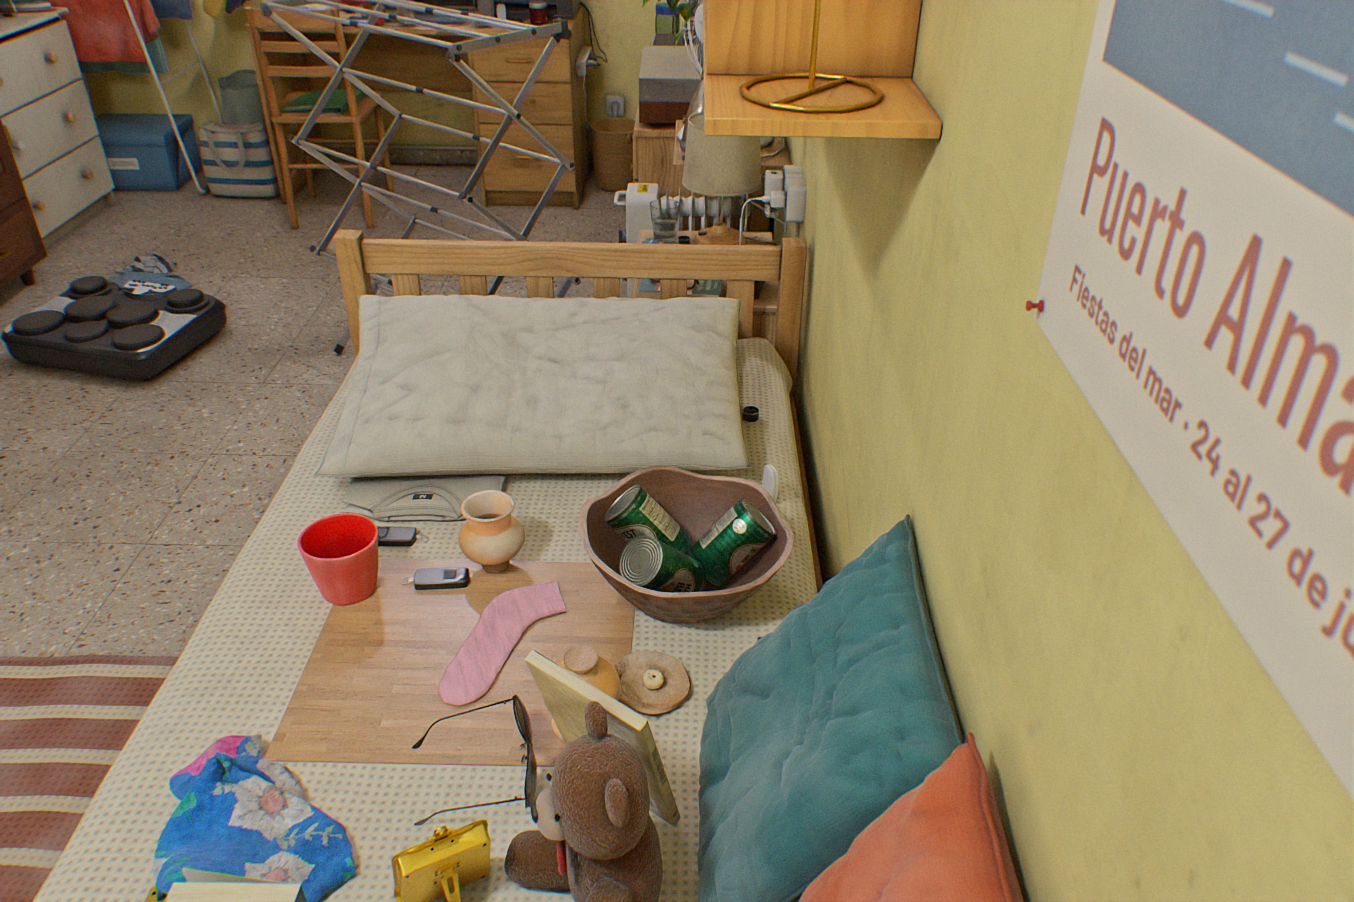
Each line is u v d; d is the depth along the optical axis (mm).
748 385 2012
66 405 3079
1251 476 457
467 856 1030
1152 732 553
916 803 780
